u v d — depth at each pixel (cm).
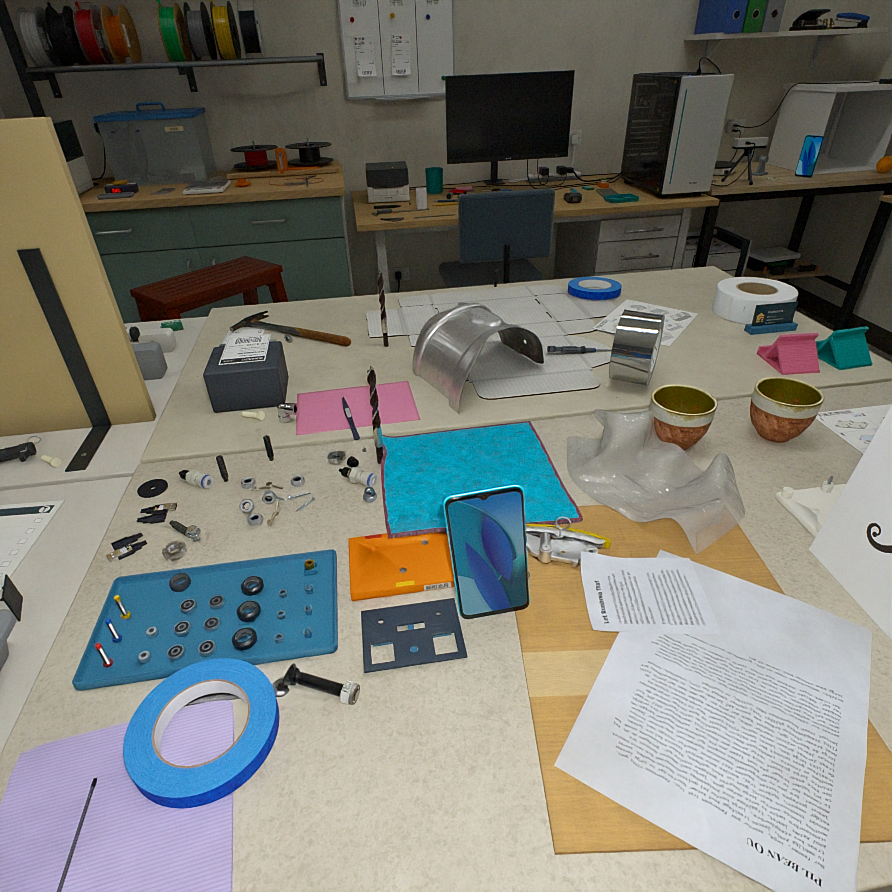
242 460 86.7
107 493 84.4
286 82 252.4
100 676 56.4
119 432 98.3
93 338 91.7
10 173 78.0
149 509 77.6
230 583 65.9
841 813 44.1
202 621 61.6
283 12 239.1
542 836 44.0
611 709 51.7
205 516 76.3
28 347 90.9
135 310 238.9
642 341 94.3
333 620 61.0
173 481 82.9
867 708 51.0
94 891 41.7
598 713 51.4
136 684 55.9
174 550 71.1
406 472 82.1
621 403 96.8
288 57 231.6
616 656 56.0
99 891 41.7
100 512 80.9
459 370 94.8
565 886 41.3
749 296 120.5
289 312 136.7
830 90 247.9
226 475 81.8
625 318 96.6
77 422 99.1
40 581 70.3
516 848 43.4
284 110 258.0
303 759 49.4
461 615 60.4
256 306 140.8
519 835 44.1
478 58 258.2
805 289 327.5
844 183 252.1
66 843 44.4
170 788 45.6
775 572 65.0
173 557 69.3
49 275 85.4
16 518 80.2
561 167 277.2
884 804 44.6
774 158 285.3
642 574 64.7
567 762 48.0
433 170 260.5
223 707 53.3
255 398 98.1
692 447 85.6
